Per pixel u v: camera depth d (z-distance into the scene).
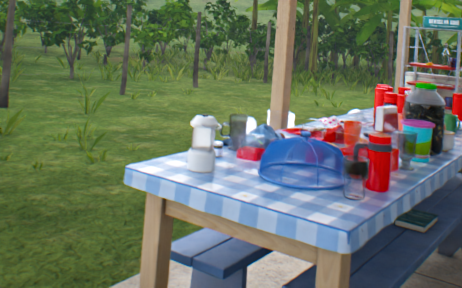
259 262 2.900
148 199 1.836
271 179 1.751
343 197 1.650
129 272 2.676
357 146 1.775
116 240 3.115
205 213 1.727
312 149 1.772
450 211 2.590
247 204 1.550
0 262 2.742
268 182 1.748
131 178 1.793
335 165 1.752
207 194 1.626
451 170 2.242
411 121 2.282
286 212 1.485
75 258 2.849
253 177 1.792
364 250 2.048
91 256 2.887
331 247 1.399
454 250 3.158
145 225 1.834
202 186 1.653
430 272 2.937
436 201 2.732
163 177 1.726
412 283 2.790
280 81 3.404
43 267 2.724
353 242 1.399
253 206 1.539
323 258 1.485
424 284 2.789
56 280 2.603
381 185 1.724
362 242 1.444
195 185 1.659
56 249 2.939
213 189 1.631
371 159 1.742
